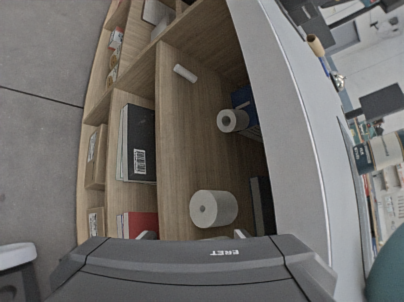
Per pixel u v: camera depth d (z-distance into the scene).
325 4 0.460
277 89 0.175
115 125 0.600
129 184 0.578
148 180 0.555
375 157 0.327
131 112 0.580
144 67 0.563
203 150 0.462
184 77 0.487
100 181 0.679
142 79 0.612
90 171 0.720
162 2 0.928
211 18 0.425
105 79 0.963
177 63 0.490
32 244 0.536
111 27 1.031
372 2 0.254
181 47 0.506
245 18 0.215
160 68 0.444
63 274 0.064
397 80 3.903
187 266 0.065
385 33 3.967
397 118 3.852
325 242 0.124
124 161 0.543
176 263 0.066
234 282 0.057
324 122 0.210
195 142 0.452
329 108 0.296
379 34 3.748
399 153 0.293
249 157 0.589
